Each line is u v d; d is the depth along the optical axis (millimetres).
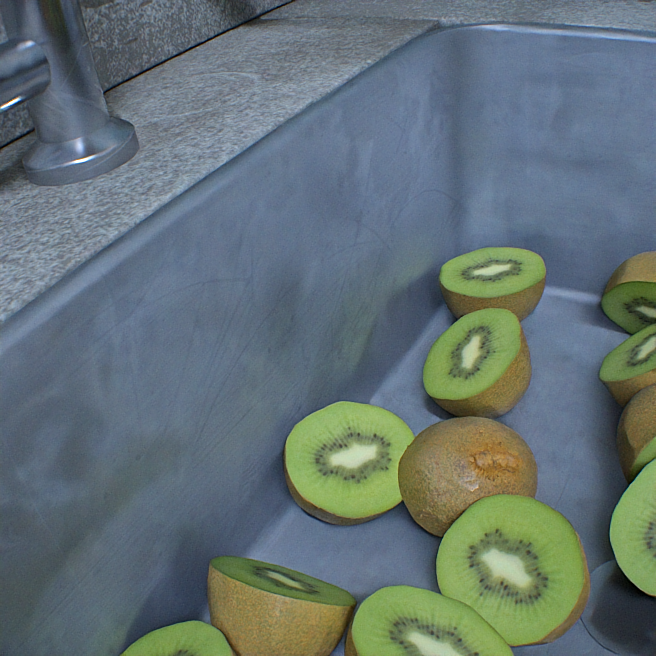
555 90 387
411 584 308
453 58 395
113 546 254
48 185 290
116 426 245
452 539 287
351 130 331
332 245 337
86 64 280
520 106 403
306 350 337
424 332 441
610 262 426
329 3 482
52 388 219
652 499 275
